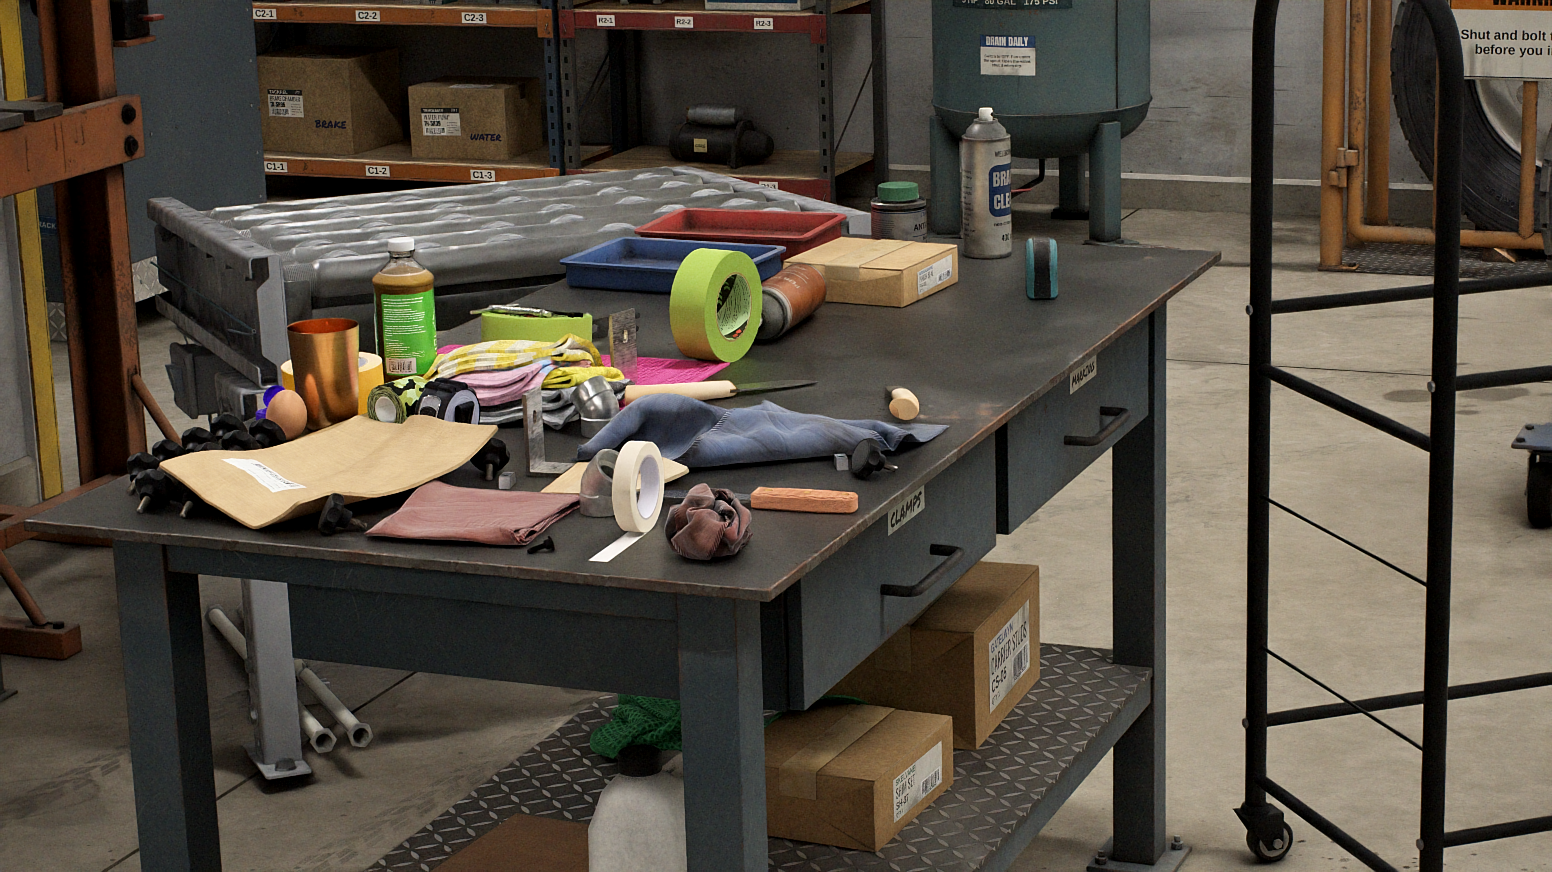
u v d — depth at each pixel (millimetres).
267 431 3282
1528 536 5844
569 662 3095
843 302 3945
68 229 5948
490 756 4863
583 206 5269
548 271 4771
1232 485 6251
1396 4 8813
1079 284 4016
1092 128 8510
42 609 5685
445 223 5037
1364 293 4192
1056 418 3712
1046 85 8447
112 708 5140
